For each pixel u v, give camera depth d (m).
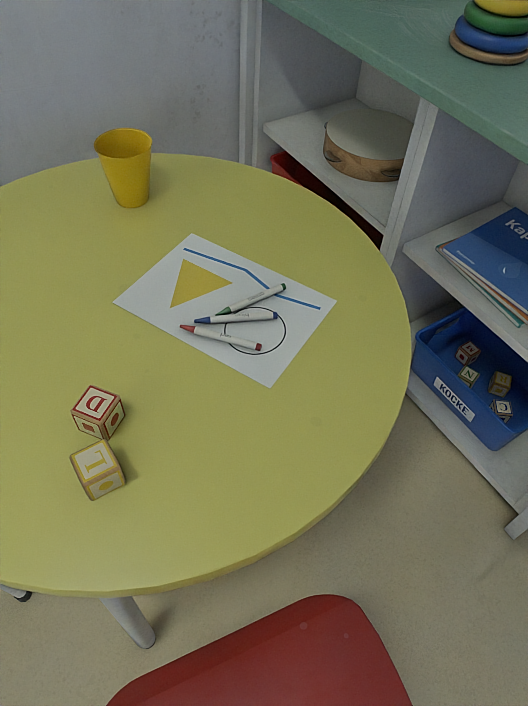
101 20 0.882
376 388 0.551
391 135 1.052
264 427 0.517
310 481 0.485
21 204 0.707
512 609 0.875
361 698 0.532
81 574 0.425
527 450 0.997
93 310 0.598
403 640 0.840
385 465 1.029
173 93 1.048
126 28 0.913
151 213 0.707
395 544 0.935
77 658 0.802
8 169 0.970
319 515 0.468
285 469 0.491
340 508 0.972
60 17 0.844
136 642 0.768
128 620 0.653
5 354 0.555
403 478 1.014
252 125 1.159
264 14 0.974
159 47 0.969
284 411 0.529
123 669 0.797
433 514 0.972
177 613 0.850
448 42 0.761
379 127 1.069
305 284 0.639
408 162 0.818
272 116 1.150
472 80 0.689
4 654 0.799
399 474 1.019
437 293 1.154
